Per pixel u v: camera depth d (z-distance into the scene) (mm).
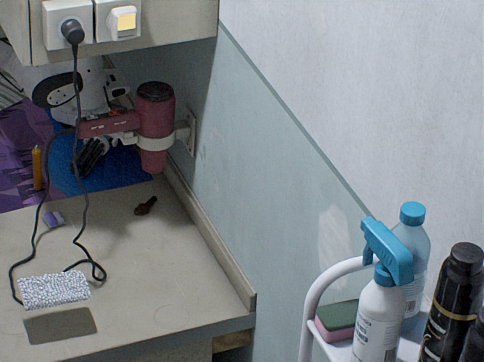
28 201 2871
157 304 2635
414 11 1816
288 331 2491
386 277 1678
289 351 2506
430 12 1776
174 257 2752
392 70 1908
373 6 1925
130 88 3150
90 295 2490
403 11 1845
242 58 2441
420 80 1838
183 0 2459
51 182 2930
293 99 2261
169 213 2868
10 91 3198
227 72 2528
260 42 2349
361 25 1972
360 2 1961
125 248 2766
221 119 2608
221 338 2656
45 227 2806
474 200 1764
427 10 1783
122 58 3163
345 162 2116
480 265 1637
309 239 2312
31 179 2934
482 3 1653
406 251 1656
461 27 1710
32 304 2453
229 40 2485
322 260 2276
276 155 2378
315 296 1835
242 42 2428
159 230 2820
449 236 1846
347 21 2013
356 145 2066
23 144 3038
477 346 1553
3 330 2550
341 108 2091
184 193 2865
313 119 2200
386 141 1969
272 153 2394
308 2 2130
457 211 1812
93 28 2398
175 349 2622
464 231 1805
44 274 2518
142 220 2844
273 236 2469
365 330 1725
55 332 2554
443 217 1852
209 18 2506
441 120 1805
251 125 2464
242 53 2437
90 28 2373
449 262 1649
